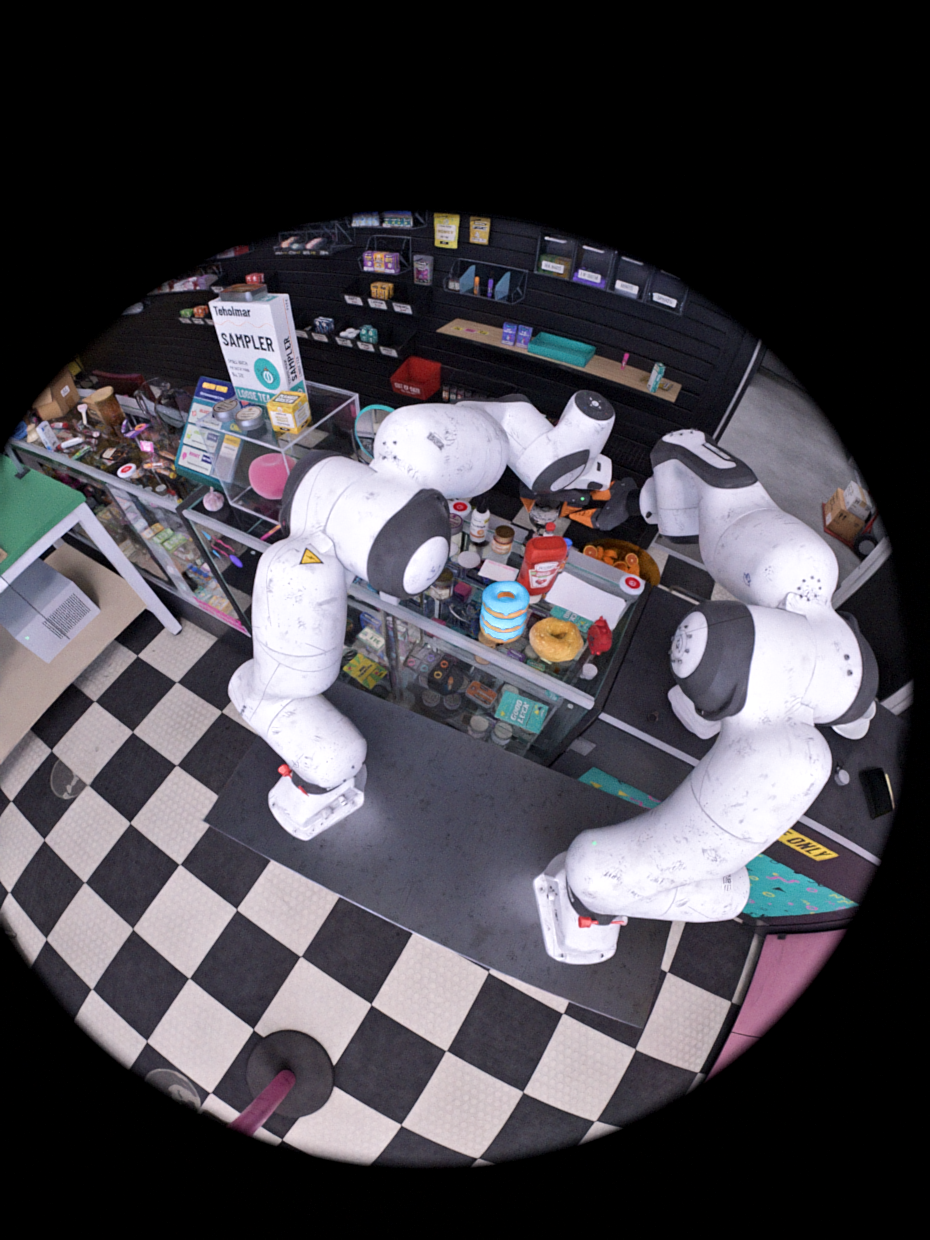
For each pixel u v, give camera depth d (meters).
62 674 1.678
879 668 2.009
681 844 0.437
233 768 1.746
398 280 1.803
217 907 1.495
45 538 1.273
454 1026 1.331
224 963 1.406
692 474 0.530
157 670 1.961
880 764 0.787
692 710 0.846
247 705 0.605
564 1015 1.344
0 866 1.502
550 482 0.665
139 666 1.971
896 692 1.794
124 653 2.005
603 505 2.279
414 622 0.950
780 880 1.011
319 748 0.579
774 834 0.368
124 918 1.457
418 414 0.417
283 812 0.874
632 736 0.869
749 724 0.368
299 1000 1.360
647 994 0.746
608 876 0.503
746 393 3.463
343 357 2.313
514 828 0.899
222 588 1.430
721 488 0.469
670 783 0.933
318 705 0.615
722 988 1.360
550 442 0.635
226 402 0.893
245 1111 0.881
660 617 0.958
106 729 1.816
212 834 1.619
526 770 0.959
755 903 1.221
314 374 2.509
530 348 1.645
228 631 1.841
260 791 0.929
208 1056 1.254
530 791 0.937
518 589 0.851
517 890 0.842
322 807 0.846
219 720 1.846
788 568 0.363
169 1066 1.220
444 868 0.861
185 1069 1.222
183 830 1.622
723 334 1.333
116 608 1.842
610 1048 1.287
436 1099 1.219
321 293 2.020
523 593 0.842
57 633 1.683
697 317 1.338
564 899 0.754
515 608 0.826
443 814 0.912
